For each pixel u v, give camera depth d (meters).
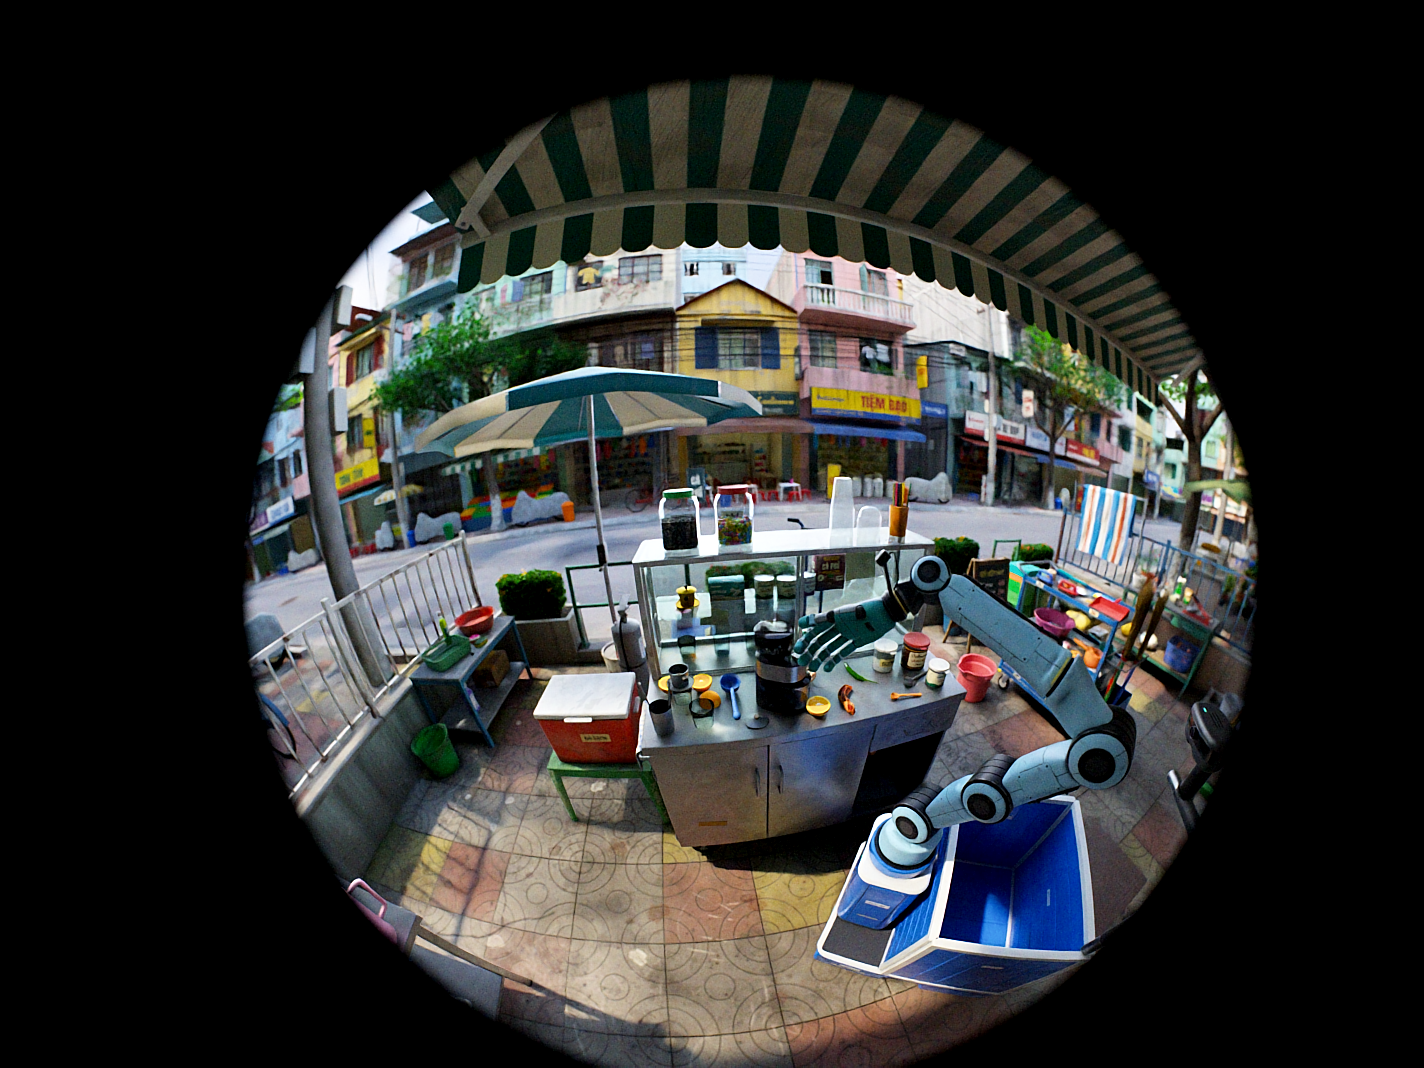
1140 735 1.350
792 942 0.877
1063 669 0.366
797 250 0.772
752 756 1.020
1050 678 0.377
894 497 1.293
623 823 1.423
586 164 0.440
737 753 1.005
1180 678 1.457
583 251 0.672
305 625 0.774
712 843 1.198
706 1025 0.548
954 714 1.136
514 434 2.296
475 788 1.430
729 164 0.534
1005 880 0.807
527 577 2.593
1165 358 0.853
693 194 0.633
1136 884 0.557
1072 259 0.605
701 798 1.068
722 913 1.010
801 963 0.787
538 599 2.647
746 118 0.367
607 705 1.277
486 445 2.111
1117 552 2.452
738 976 0.744
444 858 0.954
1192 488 2.307
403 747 1.314
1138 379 1.073
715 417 2.691
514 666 2.436
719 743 0.972
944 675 1.117
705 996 0.660
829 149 0.465
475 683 2.098
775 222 0.723
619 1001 0.595
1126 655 1.227
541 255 0.644
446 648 1.850
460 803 1.300
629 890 1.077
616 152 0.425
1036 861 0.718
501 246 0.590
